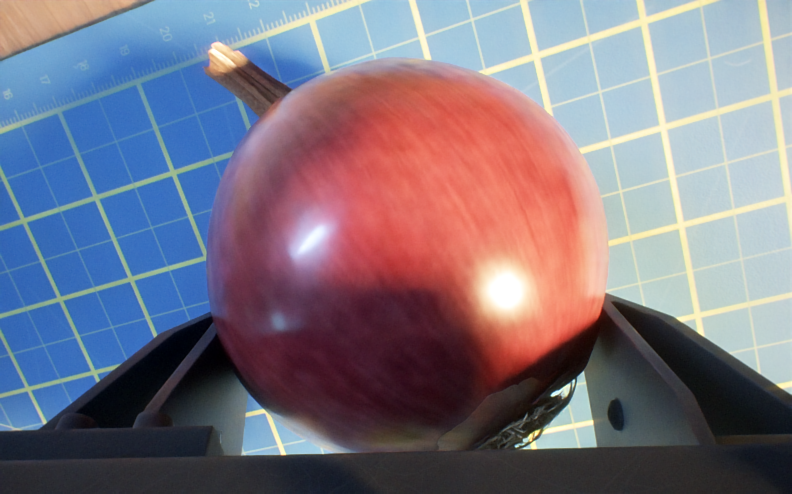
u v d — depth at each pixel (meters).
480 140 0.086
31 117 0.163
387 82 0.094
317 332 0.084
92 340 0.181
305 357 0.086
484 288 0.082
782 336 0.153
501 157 0.086
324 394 0.088
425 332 0.082
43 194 0.170
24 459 0.055
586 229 0.092
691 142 0.142
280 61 0.150
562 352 0.094
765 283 0.150
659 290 0.154
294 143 0.091
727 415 0.097
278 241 0.086
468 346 0.083
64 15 0.158
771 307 0.151
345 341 0.083
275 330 0.087
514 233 0.083
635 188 0.147
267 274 0.087
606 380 0.106
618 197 0.148
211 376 0.102
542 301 0.086
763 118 0.139
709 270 0.151
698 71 0.138
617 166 0.146
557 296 0.087
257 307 0.089
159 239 0.169
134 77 0.156
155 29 0.152
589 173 0.101
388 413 0.088
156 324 0.177
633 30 0.137
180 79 0.155
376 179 0.082
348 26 0.145
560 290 0.088
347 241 0.082
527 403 0.096
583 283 0.091
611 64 0.140
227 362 0.111
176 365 0.110
